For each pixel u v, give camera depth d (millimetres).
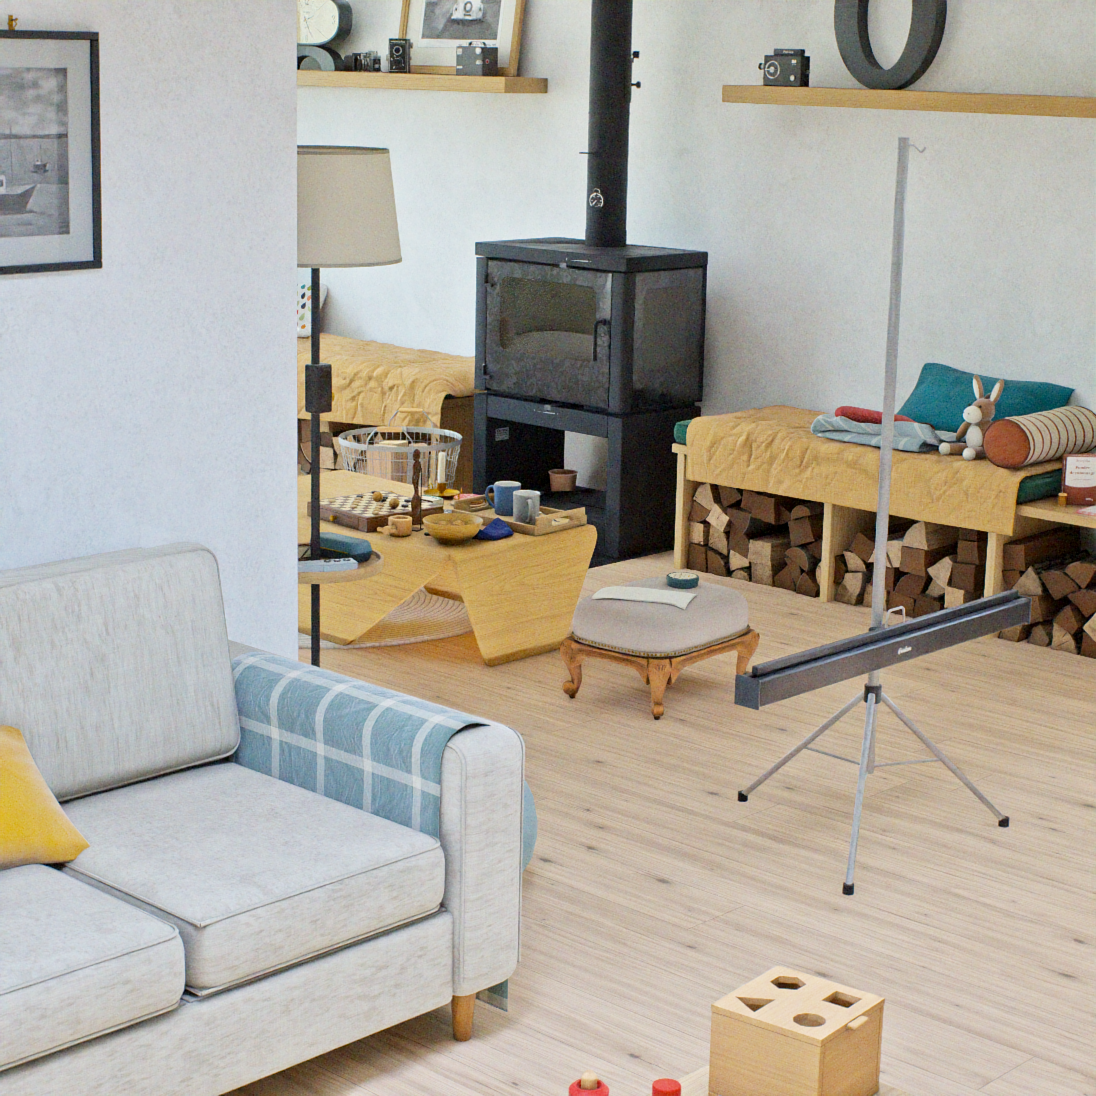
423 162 9109
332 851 3725
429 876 3794
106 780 3950
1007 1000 4239
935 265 7466
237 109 4370
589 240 8051
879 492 4926
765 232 7943
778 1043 2725
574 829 5127
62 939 3332
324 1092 3805
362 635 6740
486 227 8911
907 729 5949
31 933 3347
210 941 3459
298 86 9578
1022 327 7268
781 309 7944
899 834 5140
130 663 3966
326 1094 3798
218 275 4405
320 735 4040
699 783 5470
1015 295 7268
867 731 4961
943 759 5117
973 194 7323
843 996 2823
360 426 8881
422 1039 4019
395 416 8574
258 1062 3583
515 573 6457
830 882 4831
